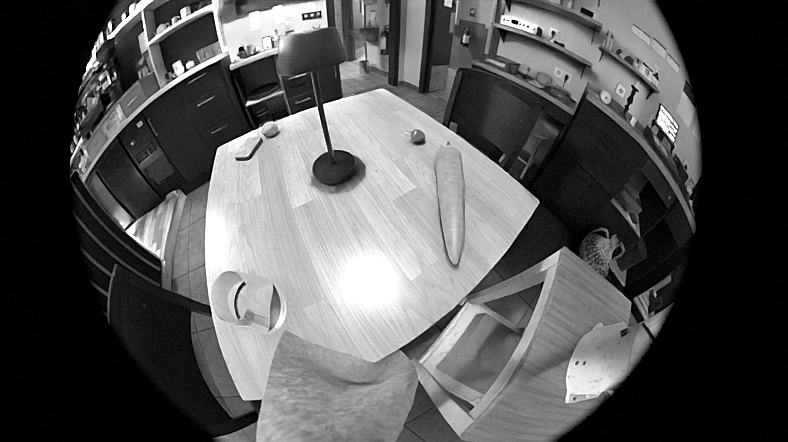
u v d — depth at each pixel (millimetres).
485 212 322
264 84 1613
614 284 508
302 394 59
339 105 625
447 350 508
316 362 137
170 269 629
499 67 1188
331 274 245
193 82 801
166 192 971
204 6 629
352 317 202
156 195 872
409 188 366
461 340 507
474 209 328
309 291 223
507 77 1081
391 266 258
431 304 215
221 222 286
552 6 615
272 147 459
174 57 746
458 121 917
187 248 815
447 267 254
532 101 567
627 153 426
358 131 505
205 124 1048
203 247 862
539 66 1106
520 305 696
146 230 678
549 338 146
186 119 895
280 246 270
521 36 1098
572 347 109
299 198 343
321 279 238
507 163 741
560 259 254
